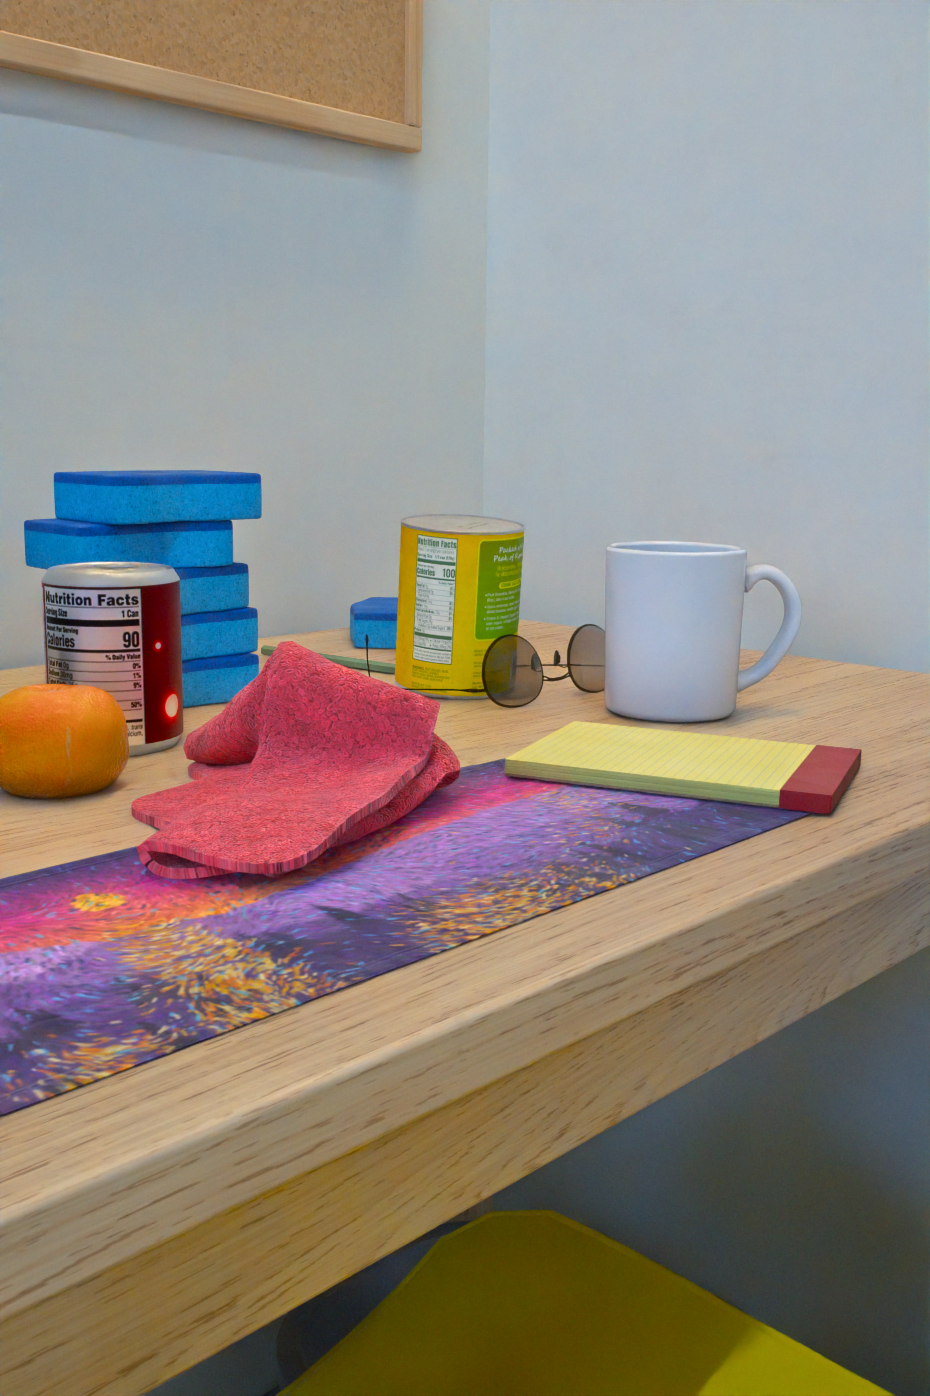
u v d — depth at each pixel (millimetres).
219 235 1017
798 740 742
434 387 1198
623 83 1103
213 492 795
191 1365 383
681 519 1118
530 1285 714
